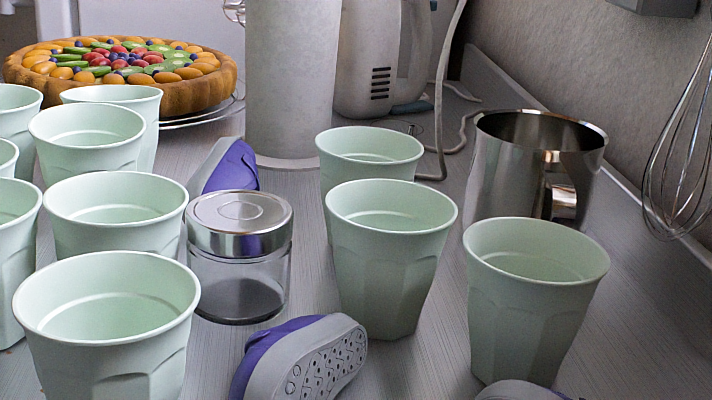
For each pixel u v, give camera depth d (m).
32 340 0.349
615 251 0.665
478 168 0.609
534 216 0.589
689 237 0.567
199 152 0.818
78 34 1.156
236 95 0.968
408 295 0.497
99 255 0.410
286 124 0.781
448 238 0.671
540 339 0.443
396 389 0.468
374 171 0.580
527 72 0.975
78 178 0.503
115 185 0.518
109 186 0.516
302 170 0.789
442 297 0.575
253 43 0.763
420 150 0.610
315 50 0.757
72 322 0.406
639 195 0.638
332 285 0.579
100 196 0.515
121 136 0.637
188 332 0.382
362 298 0.498
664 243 0.585
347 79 0.942
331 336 0.434
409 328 0.521
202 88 0.873
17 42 1.874
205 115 0.885
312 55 0.757
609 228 0.677
